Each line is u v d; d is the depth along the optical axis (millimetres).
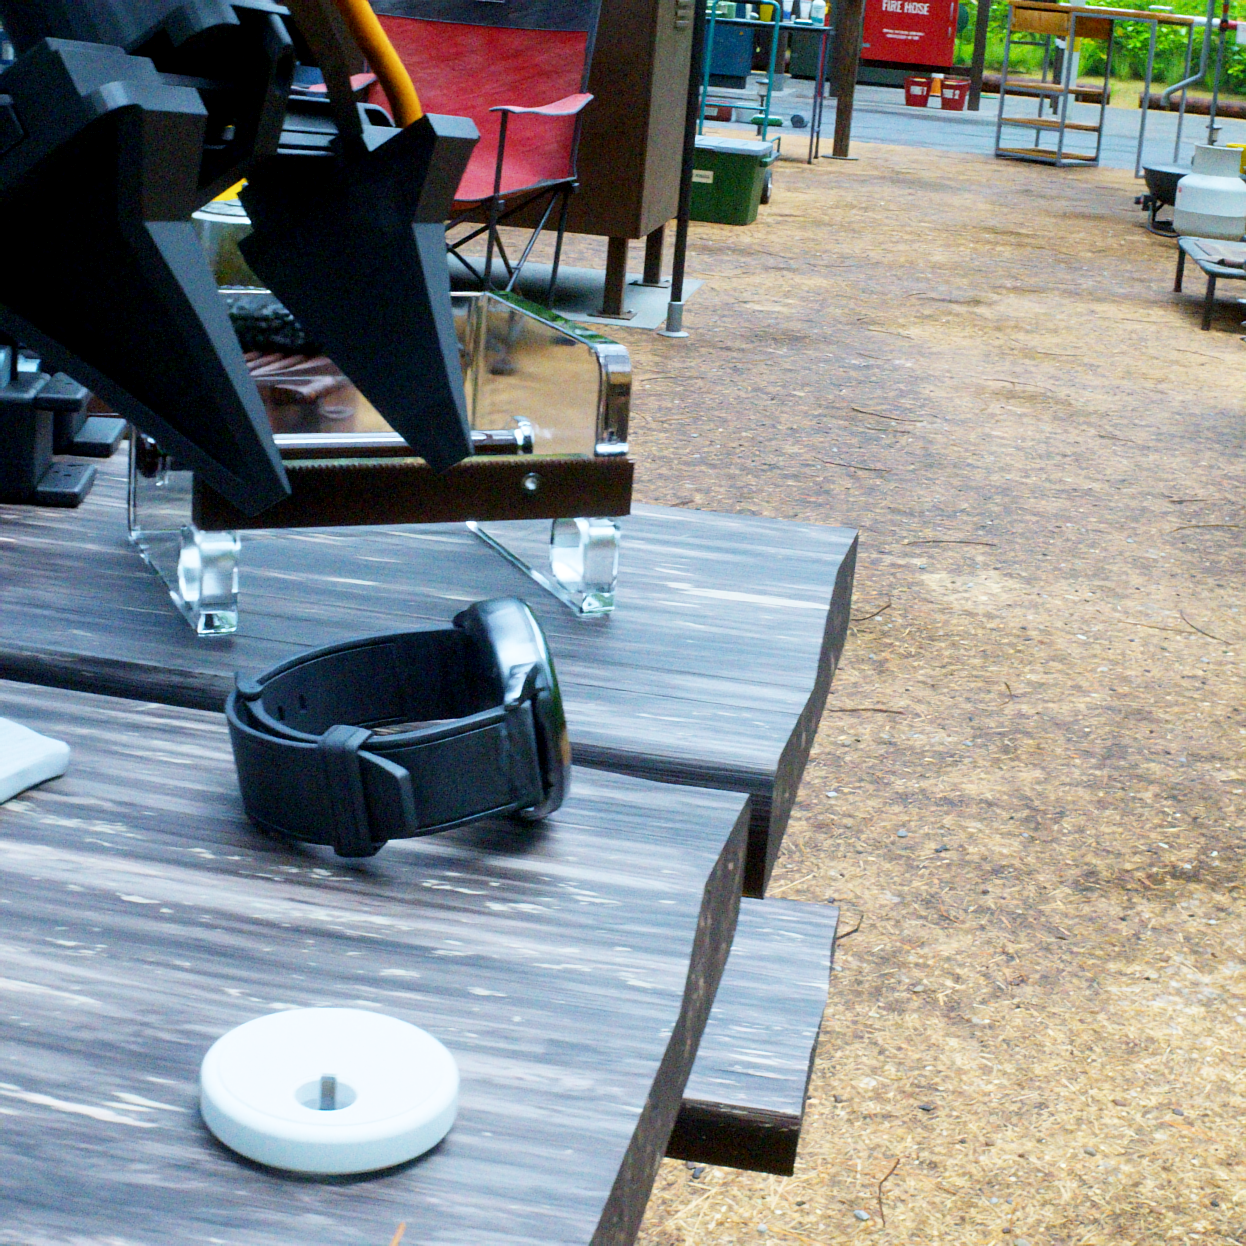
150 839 414
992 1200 1644
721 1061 968
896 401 4912
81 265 408
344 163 494
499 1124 322
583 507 570
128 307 407
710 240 7615
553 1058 344
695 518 699
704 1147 939
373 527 656
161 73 418
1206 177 8624
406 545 639
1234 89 23027
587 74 5235
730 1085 948
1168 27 23197
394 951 377
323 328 496
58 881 392
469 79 5396
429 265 488
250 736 414
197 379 406
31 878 392
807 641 577
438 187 493
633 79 5561
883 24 18063
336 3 506
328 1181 303
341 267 495
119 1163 301
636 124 5585
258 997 355
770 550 668
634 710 513
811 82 21115
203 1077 313
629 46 5545
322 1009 336
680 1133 939
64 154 380
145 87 381
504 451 612
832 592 627
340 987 362
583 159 5629
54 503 646
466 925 390
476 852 423
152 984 356
